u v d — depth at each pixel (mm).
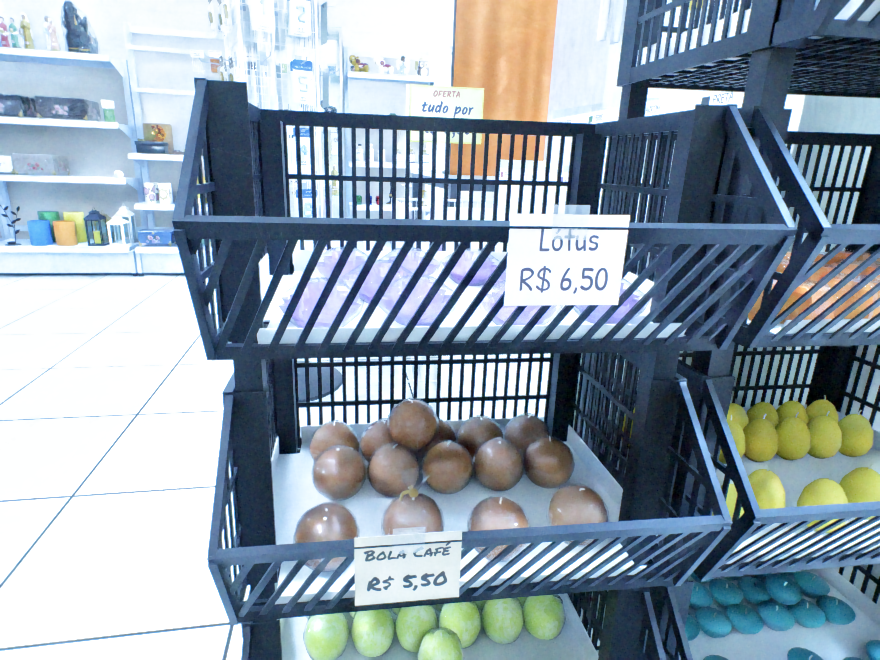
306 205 1943
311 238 337
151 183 4057
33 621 1105
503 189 1688
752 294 412
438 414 757
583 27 1980
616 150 622
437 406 753
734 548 485
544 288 365
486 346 423
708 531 451
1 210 4186
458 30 2290
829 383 818
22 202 4238
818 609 768
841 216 857
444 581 423
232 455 451
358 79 4305
